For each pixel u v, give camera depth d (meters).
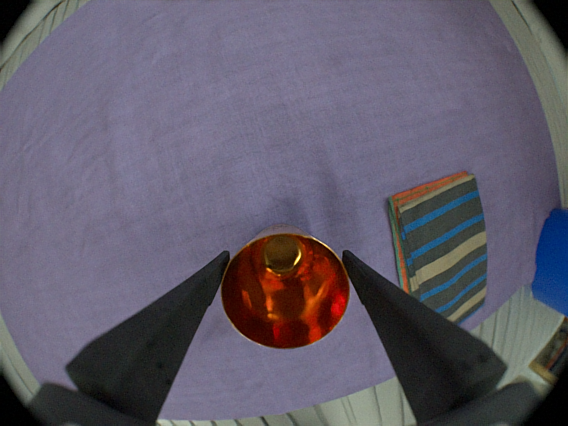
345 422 0.267
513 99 0.240
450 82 0.238
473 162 0.245
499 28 0.231
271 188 0.242
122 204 0.233
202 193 0.241
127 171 0.232
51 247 0.240
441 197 0.237
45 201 0.236
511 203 0.250
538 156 0.247
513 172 0.247
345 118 0.239
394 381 0.263
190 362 0.253
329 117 0.239
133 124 0.233
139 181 0.238
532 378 0.617
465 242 0.242
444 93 0.239
